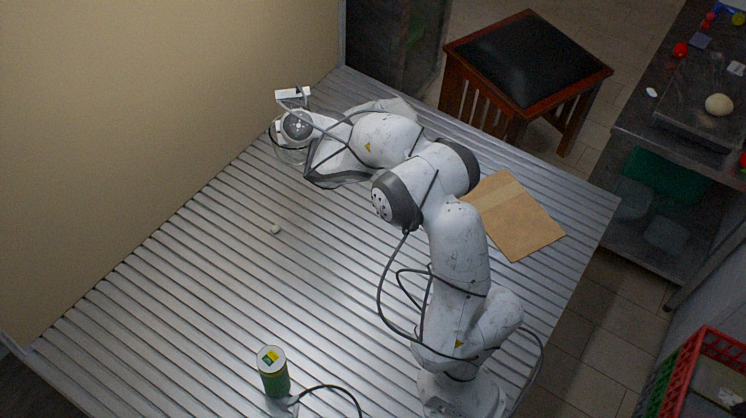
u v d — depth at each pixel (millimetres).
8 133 1174
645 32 3907
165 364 1499
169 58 1452
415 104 2101
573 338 2581
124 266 1662
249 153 1935
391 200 1057
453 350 1156
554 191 1900
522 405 2396
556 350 2544
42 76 1178
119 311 1580
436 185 1076
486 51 2686
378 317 1602
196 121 1658
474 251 1069
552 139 3290
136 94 1416
